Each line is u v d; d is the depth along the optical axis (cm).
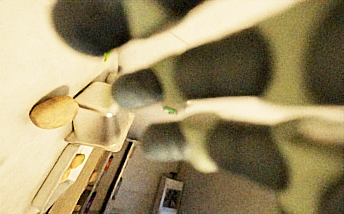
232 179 208.8
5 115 16.2
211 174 254.6
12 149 19.7
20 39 13.9
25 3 12.9
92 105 30.0
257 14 27.7
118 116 34.5
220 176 232.8
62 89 25.0
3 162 19.2
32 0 13.4
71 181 55.0
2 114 15.7
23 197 29.0
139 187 324.2
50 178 35.7
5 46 12.9
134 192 316.1
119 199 298.5
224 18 30.0
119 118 35.6
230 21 30.3
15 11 12.4
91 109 29.7
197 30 34.2
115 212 288.1
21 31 13.7
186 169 342.6
